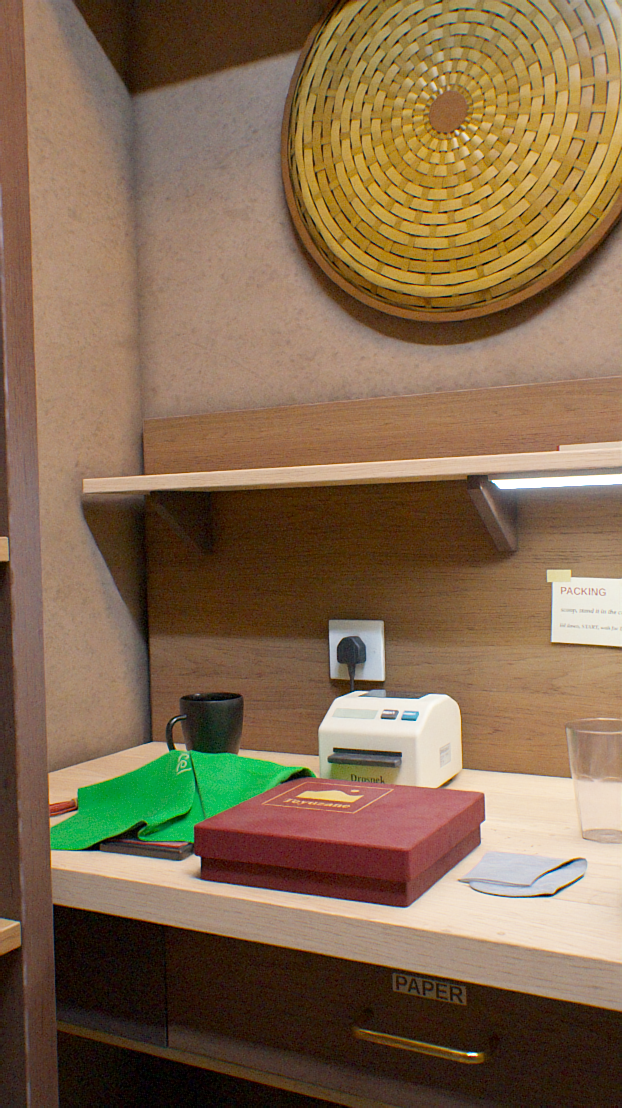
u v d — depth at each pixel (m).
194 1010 1.120
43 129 1.655
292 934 1.021
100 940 1.180
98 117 1.765
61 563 1.672
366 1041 1.025
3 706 1.007
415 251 1.548
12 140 1.007
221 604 1.750
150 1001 1.149
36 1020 1.014
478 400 1.531
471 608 1.545
